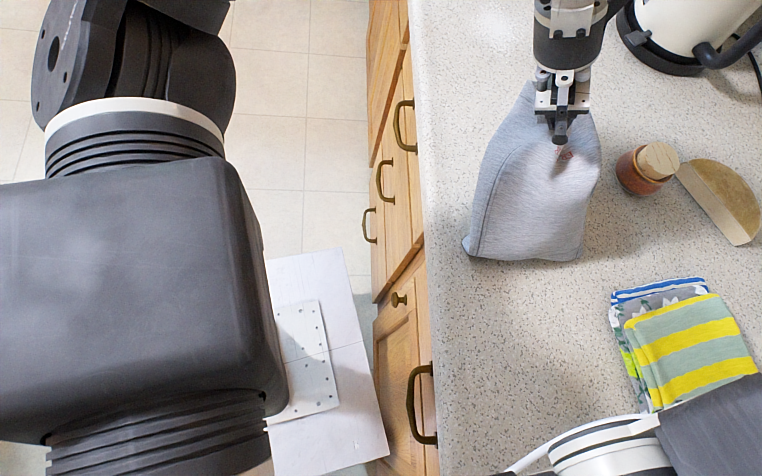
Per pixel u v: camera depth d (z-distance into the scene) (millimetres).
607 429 222
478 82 670
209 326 181
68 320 174
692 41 687
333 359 918
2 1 1639
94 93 243
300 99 1685
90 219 189
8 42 1584
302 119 1655
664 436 205
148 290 182
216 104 286
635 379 526
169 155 236
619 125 683
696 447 189
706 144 696
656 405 507
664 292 564
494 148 515
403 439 835
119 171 201
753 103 745
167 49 264
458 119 640
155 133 239
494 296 552
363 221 1257
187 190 200
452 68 672
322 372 896
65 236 185
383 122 1229
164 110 245
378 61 1309
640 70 733
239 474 198
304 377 887
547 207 483
